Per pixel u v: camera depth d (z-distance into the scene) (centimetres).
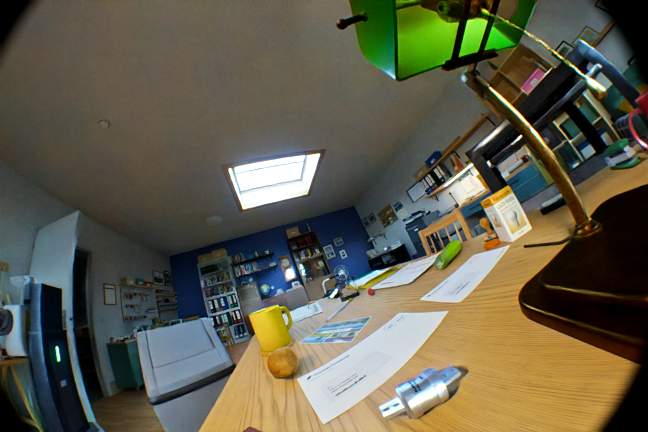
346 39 102.8
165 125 110.0
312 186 326.7
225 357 48.1
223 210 280.0
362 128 225.0
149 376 26.1
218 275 344.2
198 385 33.8
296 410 10.7
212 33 67.3
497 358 6.3
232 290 340.8
